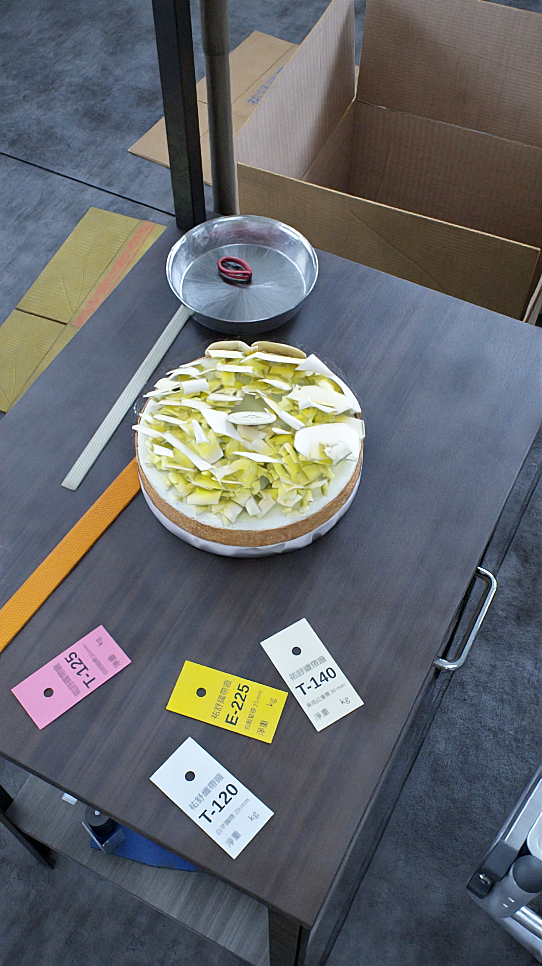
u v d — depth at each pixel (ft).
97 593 2.550
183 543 2.636
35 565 2.598
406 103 5.041
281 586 2.561
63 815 4.015
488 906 2.443
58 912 4.530
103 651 2.454
